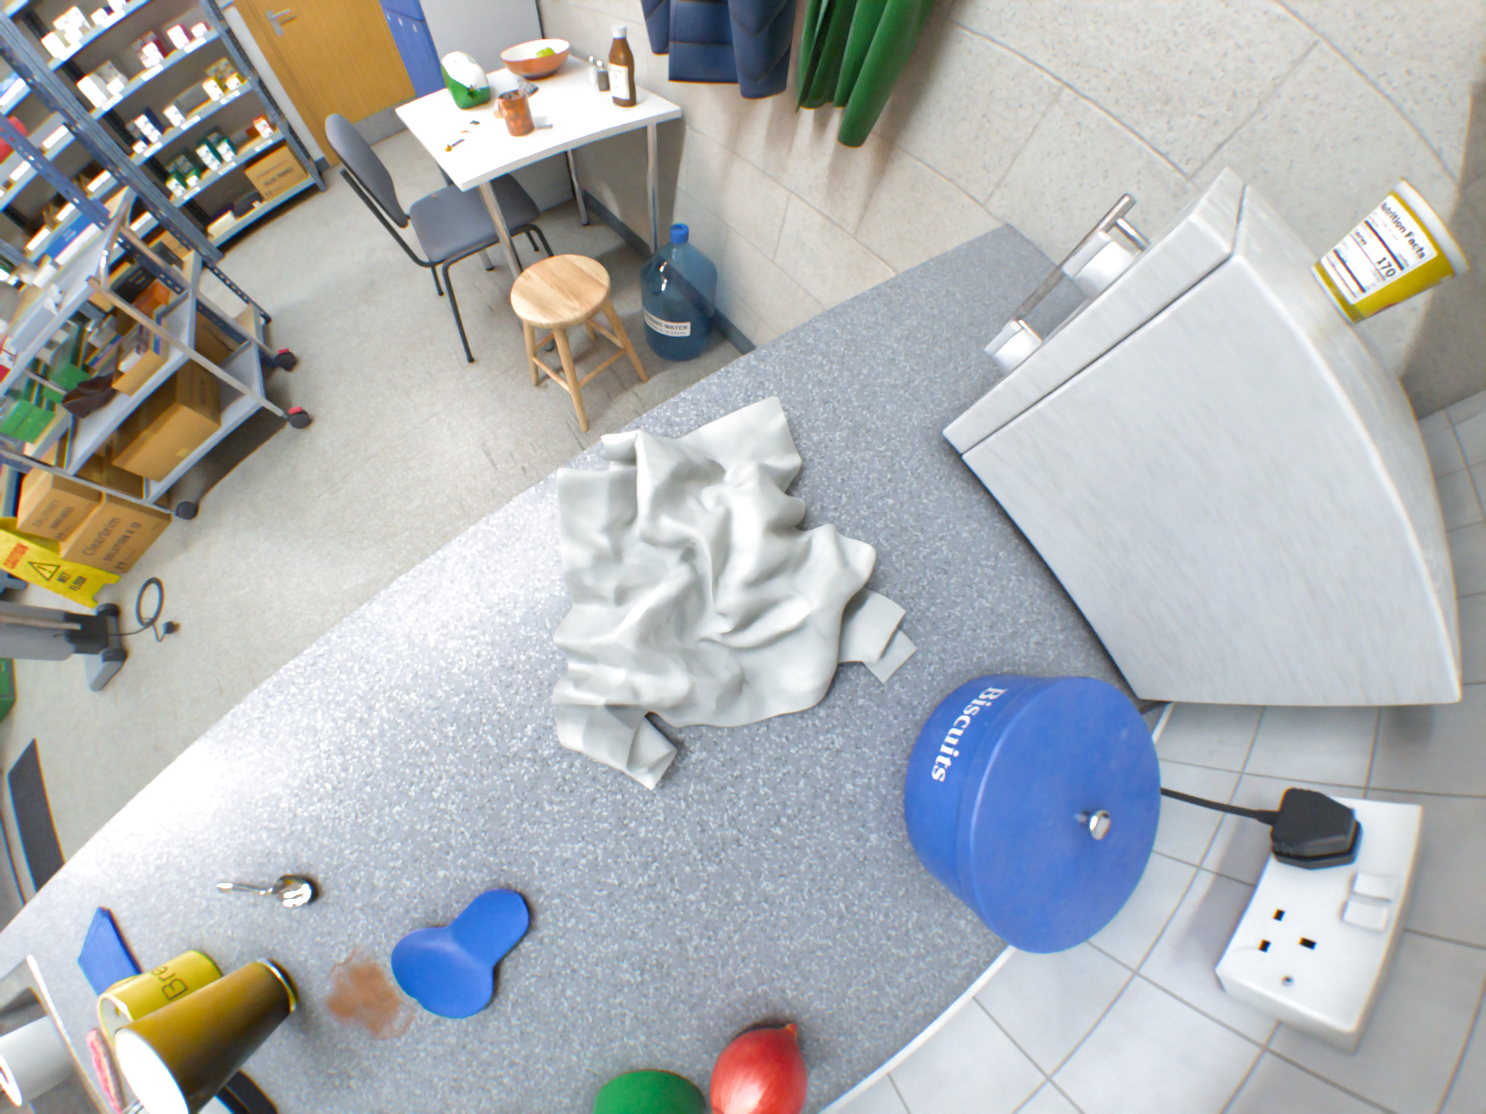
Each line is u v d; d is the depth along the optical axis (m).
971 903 0.184
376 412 1.333
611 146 1.269
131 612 0.999
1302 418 0.108
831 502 0.341
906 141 0.561
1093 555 0.272
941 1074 0.166
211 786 0.224
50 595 0.939
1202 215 0.114
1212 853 0.163
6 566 0.597
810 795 0.269
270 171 1.502
